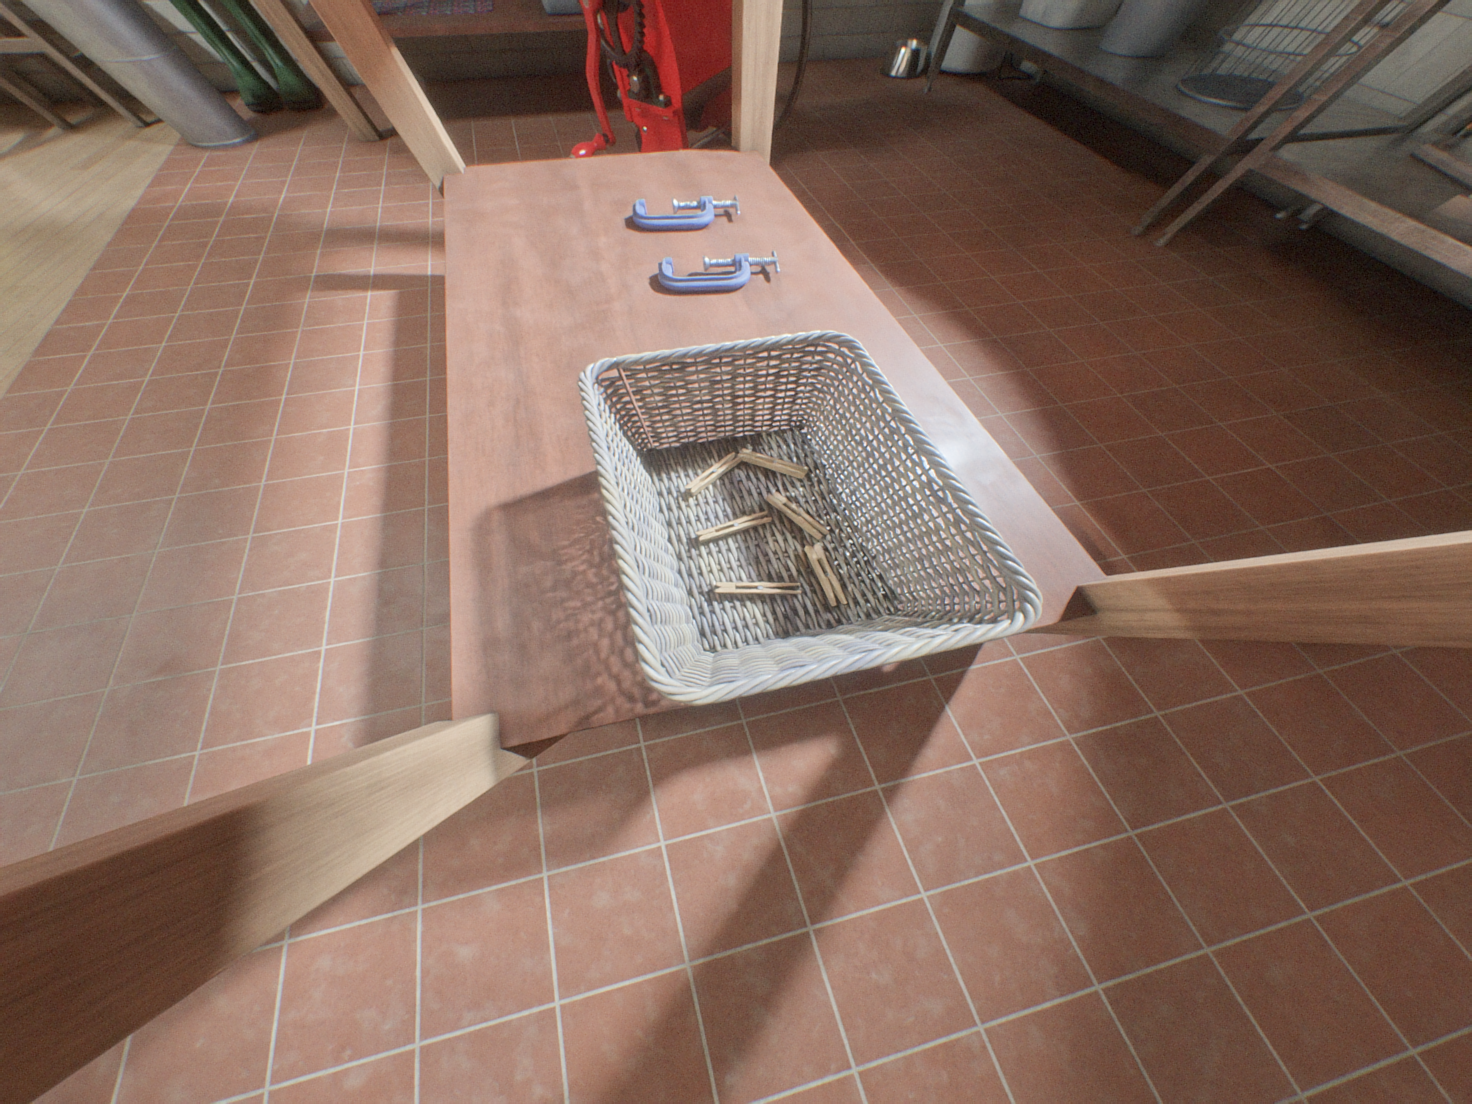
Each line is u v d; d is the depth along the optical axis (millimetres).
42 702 461
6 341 743
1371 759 451
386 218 957
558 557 327
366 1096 328
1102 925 383
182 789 424
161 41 950
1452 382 739
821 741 452
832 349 285
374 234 924
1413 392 725
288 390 693
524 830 411
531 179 623
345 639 498
